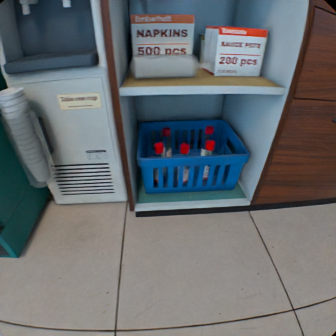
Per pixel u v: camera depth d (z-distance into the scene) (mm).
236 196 743
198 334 494
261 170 638
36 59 480
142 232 759
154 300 568
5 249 592
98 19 460
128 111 642
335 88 473
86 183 775
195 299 569
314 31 388
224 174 839
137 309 547
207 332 497
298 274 613
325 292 554
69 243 717
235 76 566
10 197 613
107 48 400
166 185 785
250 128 698
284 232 748
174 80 517
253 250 693
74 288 589
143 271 639
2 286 573
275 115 544
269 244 710
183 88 474
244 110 736
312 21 379
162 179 709
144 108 957
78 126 627
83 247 706
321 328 468
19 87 487
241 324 509
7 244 579
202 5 711
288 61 463
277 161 612
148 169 675
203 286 599
